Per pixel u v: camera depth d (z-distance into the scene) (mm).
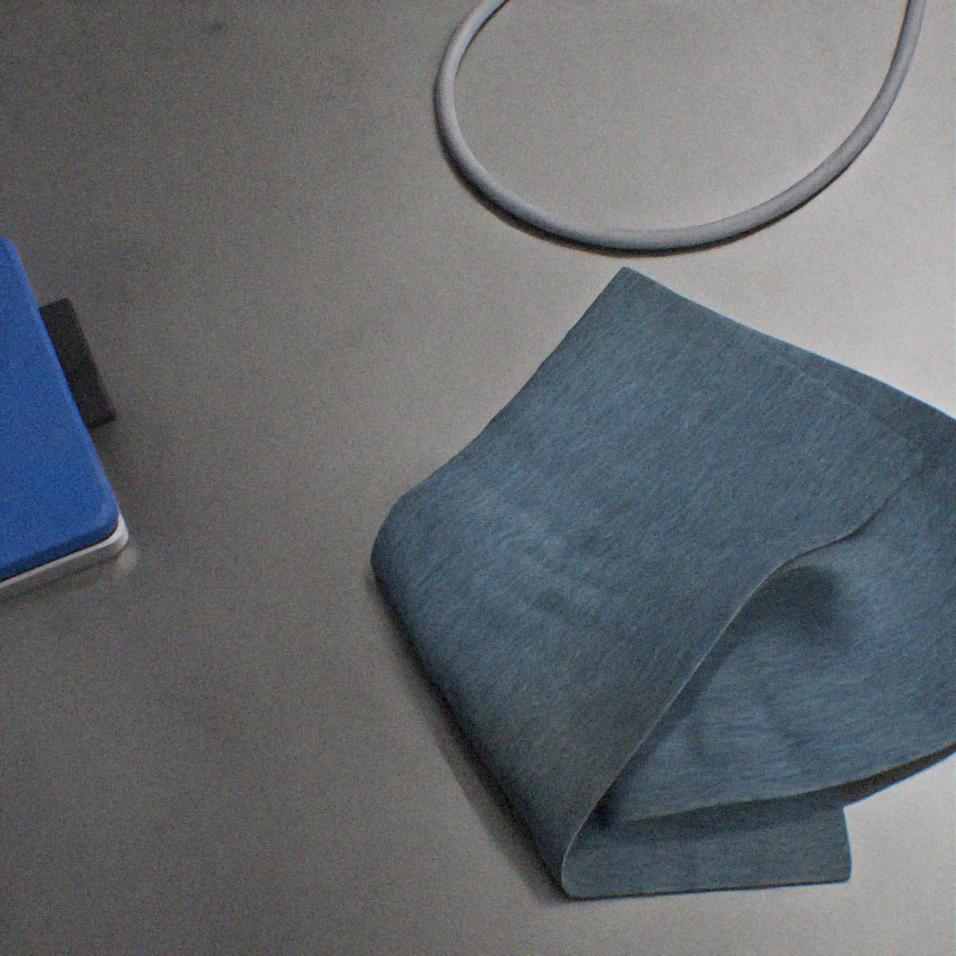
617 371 534
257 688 495
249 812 478
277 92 604
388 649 500
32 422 520
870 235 563
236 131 596
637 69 602
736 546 501
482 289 559
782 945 453
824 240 563
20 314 540
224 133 596
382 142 591
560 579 496
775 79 597
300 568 513
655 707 461
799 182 568
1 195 587
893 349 542
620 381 533
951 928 453
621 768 455
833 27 608
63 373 530
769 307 551
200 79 608
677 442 526
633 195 575
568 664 476
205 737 489
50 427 519
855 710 479
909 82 595
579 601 490
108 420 524
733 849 465
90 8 628
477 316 554
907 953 451
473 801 477
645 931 457
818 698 481
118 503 527
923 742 473
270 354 550
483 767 481
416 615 491
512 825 473
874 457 521
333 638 502
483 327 552
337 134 593
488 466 517
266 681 496
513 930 459
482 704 473
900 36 600
